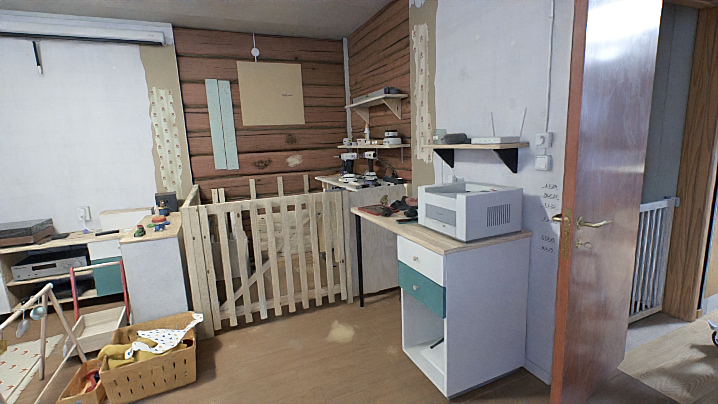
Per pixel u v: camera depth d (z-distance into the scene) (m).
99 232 2.705
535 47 1.484
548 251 1.535
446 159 2.050
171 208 2.810
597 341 1.475
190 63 3.020
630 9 1.258
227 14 2.742
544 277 1.569
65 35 2.567
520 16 1.537
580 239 1.235
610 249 1.435
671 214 2.031
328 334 2.105
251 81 3.229
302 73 3.421
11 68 2.530
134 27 2.788
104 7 2.505
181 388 1.690
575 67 1.116
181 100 2.998
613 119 1.287
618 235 1.472
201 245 2.026
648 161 2.185
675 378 1.609
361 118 3.391
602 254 1.387
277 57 3.314
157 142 2.971
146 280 1.966
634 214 1.564
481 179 1.876
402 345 1.866
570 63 1.350
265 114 3.323
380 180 2.988
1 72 2.512
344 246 2.416
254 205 2.114
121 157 2.882
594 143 1.212
